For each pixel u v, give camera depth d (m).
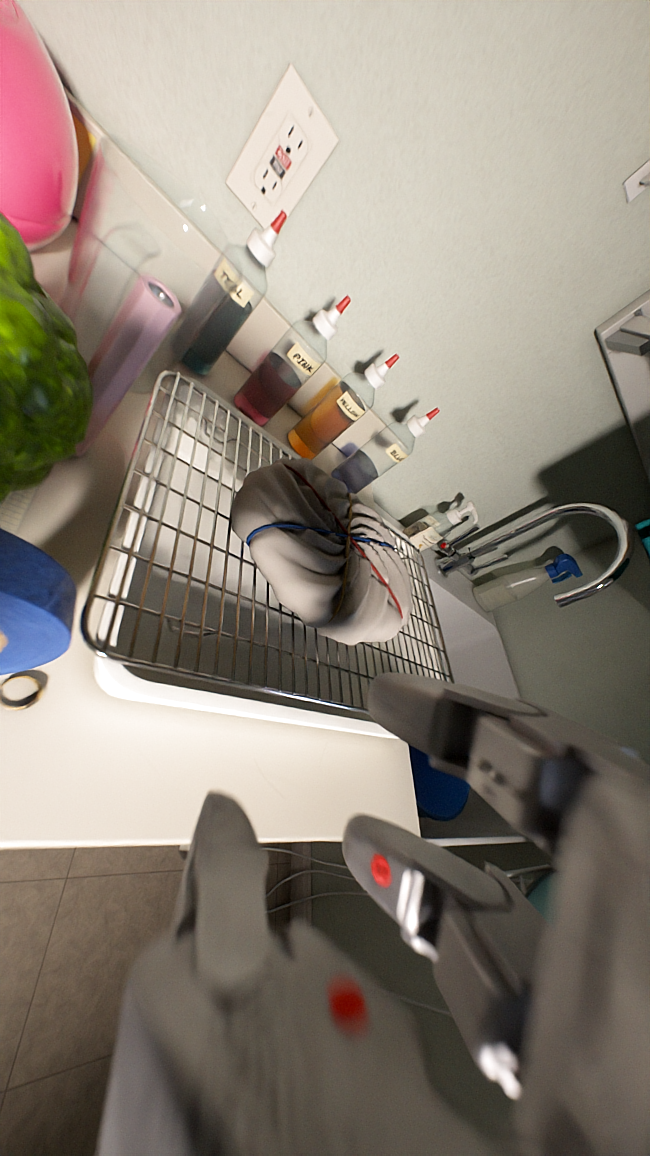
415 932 0.122
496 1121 0.703
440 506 0.849
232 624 0.348
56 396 0.198
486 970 0.093
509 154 0.414
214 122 0.390
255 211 0.442
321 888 1.149
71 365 0.207
